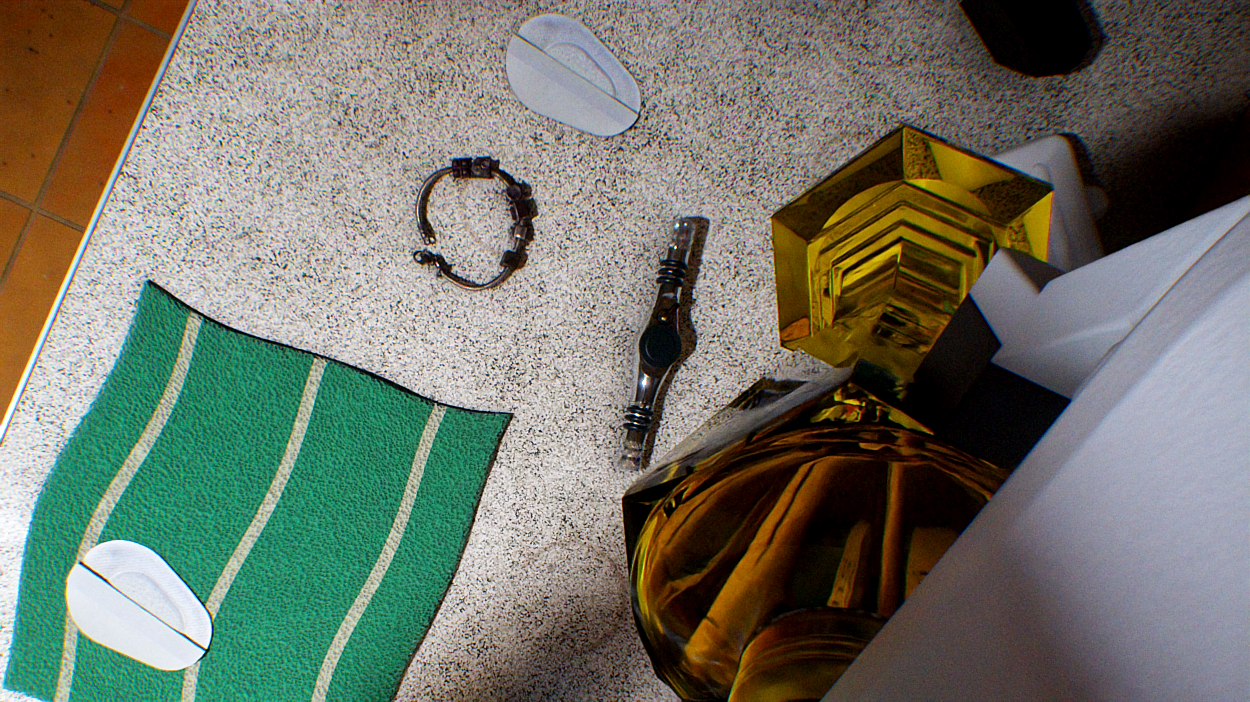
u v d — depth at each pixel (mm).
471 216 475
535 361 482
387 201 469
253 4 457
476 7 471
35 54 1281
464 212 475
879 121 502
